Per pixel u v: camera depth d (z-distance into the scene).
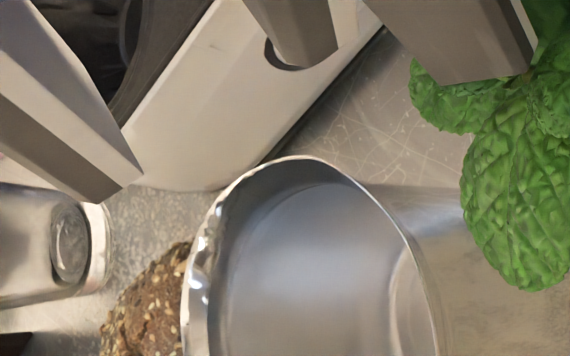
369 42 0.346
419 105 0.229
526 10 0.180
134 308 0.436
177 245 0.435
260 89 0.355
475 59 0.164
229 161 0.391
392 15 0.167
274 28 0.097
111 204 0.510
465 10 0.155
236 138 0.378
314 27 0.097
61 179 0.102
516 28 0.157
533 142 0.173
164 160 0.385
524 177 0.174
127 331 0.434
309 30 0.097
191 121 0.365
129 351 0.432
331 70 0.354
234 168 0.397
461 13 0.156
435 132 0.329
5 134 0.087
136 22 0.431
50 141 0.092
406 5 0.162
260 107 0.364
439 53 0.168
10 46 0.079
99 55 0.440
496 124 0.185
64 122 0.090
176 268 0.419
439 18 0.160
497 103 0.199
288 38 0.099
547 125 0.164
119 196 0.503
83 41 0.441
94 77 0.435
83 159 0.100
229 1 0.318
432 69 0.173
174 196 0.462
